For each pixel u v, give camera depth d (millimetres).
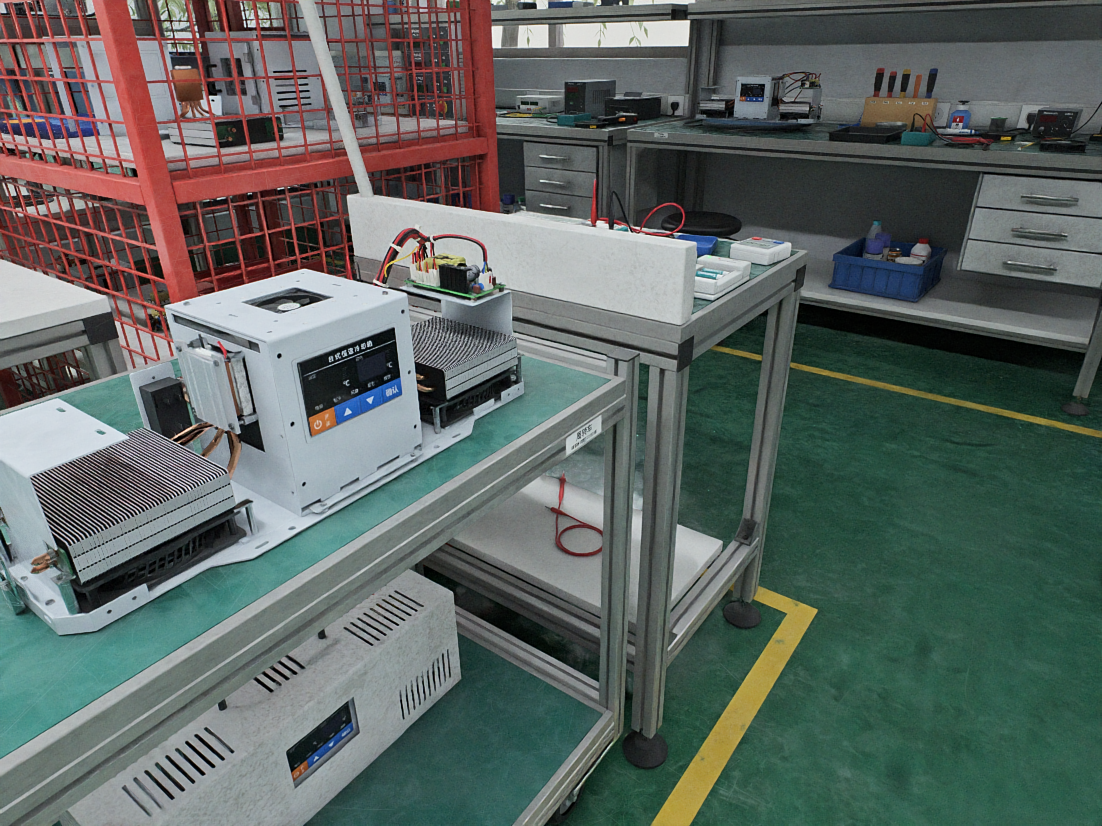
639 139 3020
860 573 1729
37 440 497
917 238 3228
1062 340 2508
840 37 3119
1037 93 2803
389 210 1151
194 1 1879
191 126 1123
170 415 640
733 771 1263
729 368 2828
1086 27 2654
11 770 410
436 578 1727
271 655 539
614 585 1023
